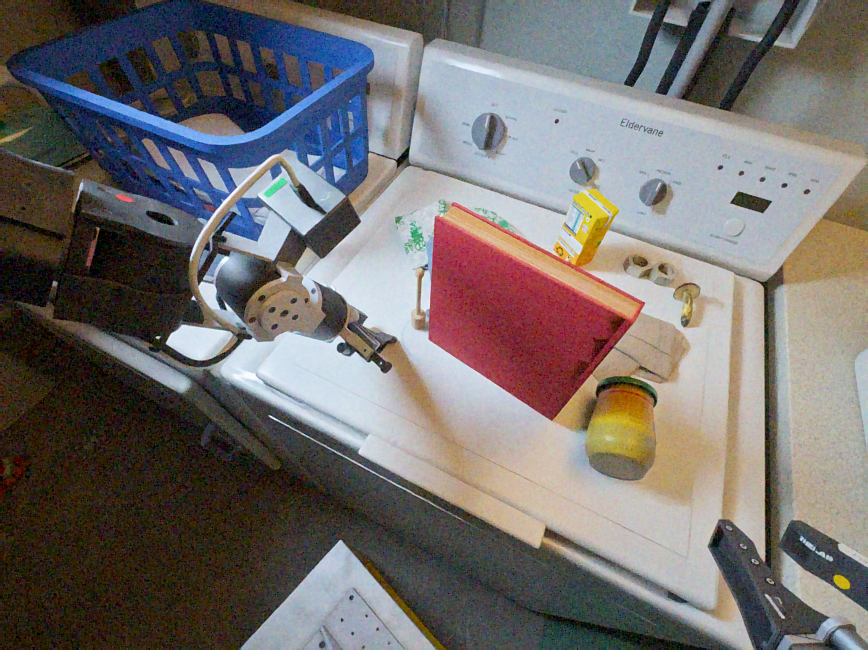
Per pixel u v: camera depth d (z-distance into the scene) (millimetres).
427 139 729
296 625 710
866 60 573
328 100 526
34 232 196
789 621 202
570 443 447
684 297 558
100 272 238
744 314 597
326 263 617
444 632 1090
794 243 589
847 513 441
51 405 1404
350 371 486
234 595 1115
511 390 470
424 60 665
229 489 1273
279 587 1131
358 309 541
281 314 314
